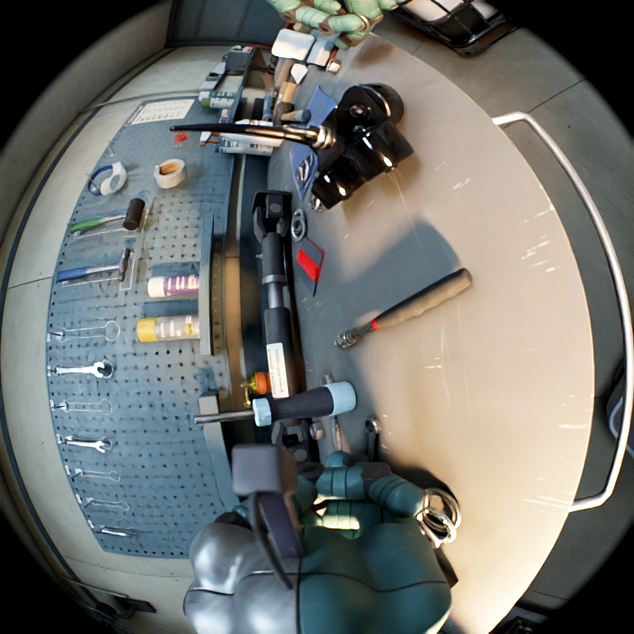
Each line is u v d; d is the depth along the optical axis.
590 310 0.363
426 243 0.153
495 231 0.098
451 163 0.113
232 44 0.869
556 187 0.377
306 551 0.062
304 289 0.409
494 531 0.081
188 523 0.435
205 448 0.524
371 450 0.228
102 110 0.386
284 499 0.061
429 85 0.094
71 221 0.385
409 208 0.162
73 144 0.335
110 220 0.435
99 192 0.411
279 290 0.428
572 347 0.061
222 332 0.605
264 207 0.472
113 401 0.428
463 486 0.119
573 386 0.059
